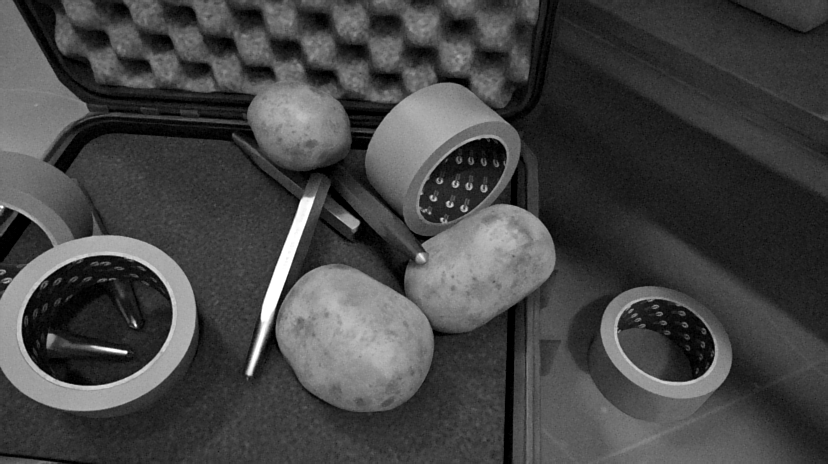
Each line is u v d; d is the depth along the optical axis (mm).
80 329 395
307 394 363
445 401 359
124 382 315
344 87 476
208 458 339
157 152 505
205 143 511
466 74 458
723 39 462
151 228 451
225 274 422
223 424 352
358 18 434
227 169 490
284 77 477
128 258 341
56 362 380
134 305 392
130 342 388
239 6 430
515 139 407
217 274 422
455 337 387
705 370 461
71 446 345
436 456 338
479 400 359
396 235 367
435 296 341
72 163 498
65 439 348
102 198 471
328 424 351
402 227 371
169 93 502
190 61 473
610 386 468
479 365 374
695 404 447
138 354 382
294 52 481
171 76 489
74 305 407
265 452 341
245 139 492
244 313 401
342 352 314
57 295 350
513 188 489
